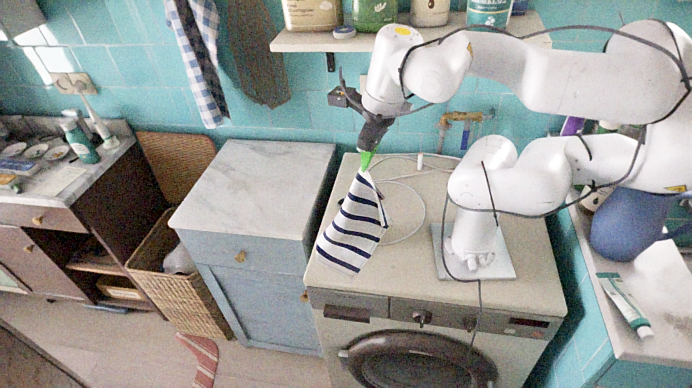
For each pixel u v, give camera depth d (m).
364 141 0.686
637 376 0.741
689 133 0.491
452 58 0.545
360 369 1.140
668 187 0.534
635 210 0.714
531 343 0.930
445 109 1.190
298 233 1.042
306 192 1.166
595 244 0.818
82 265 1.623
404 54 0.560
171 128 1.467
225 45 1.186
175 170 1.544
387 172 1.204
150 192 1.644
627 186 0.595
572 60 0.489
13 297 2.028
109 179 1.422
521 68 0.552
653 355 0.659
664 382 0.737
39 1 1.206
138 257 1.513
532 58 0.521
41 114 1.554
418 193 1.121
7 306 1.988
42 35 1.292
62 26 1.253
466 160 0.711
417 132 1.267
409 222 1.039
